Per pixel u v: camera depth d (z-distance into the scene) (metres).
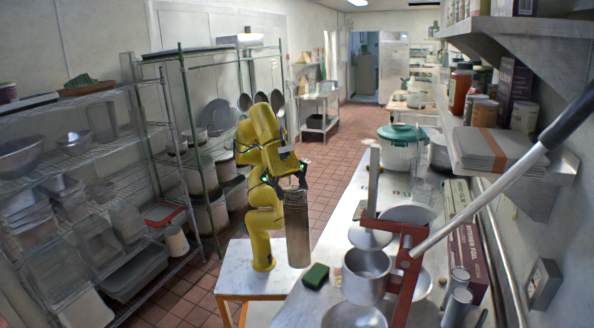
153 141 2.262
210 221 2.151
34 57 1.347
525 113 0.668
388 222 0.542
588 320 0.357
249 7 3.298
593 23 0.388
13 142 1.252
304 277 0.969
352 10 6.835
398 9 6.651
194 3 2.474
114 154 1.935
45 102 1.155
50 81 1.457
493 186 0.362
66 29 1.493
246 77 3.428
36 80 1.379
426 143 2.092
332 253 1.108
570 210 0.501
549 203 0.593
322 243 1.173
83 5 1.561
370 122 5.966
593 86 0.255
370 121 6.039
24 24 1.260
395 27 6.877
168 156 2.431
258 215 1.182
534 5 0.502
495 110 0.696
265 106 0.851
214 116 2.657
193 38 2.538
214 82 2.897
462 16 1.023
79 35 1.578
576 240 0.458
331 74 7.100
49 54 1.425
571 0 0.508
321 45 5.835
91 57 1.681
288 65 4.473
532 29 0.452
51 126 1.496
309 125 4.883
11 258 0.990
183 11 2.372
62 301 1.292
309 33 5.159
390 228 0.543
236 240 1.494
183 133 2.437
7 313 1.231
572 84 0.490
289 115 4.472
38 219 1.144
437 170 1.704
